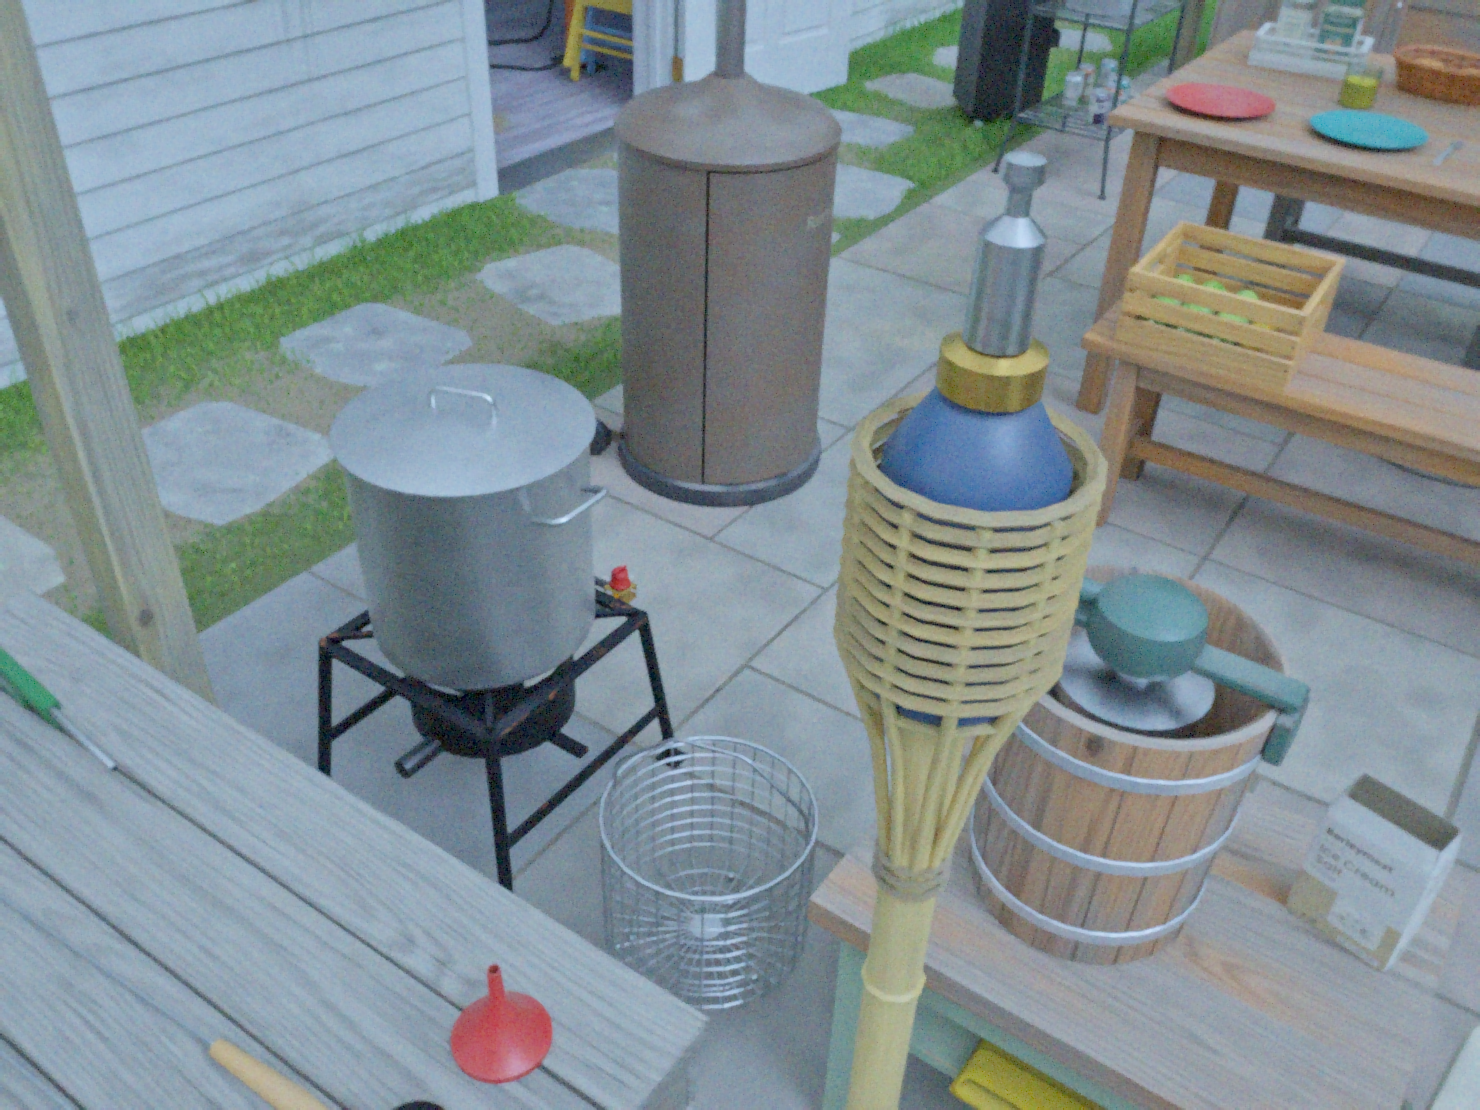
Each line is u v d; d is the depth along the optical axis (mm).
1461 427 2402
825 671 2452
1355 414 2431
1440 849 1347
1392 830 1314
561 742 2034
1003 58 4975
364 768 2206
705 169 2449
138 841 1342
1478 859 2132
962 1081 1528
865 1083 836
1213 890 1470
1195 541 2848
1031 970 1374
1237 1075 1282
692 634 2527
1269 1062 1295
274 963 1229
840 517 2874
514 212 4201
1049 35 4946
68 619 1625
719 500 2873
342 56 3664
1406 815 1362
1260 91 3045
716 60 2536
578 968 1237
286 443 3038
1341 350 2644
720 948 1936
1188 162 2881
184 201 3417
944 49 6046
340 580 2625
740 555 2744
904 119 5147
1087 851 1274
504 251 3976
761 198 2493
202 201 3469
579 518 1828
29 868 1309
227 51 3363
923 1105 1743
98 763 1428
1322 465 3130
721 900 1682
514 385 1862
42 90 1464
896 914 734
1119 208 2999
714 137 2451
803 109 2570
